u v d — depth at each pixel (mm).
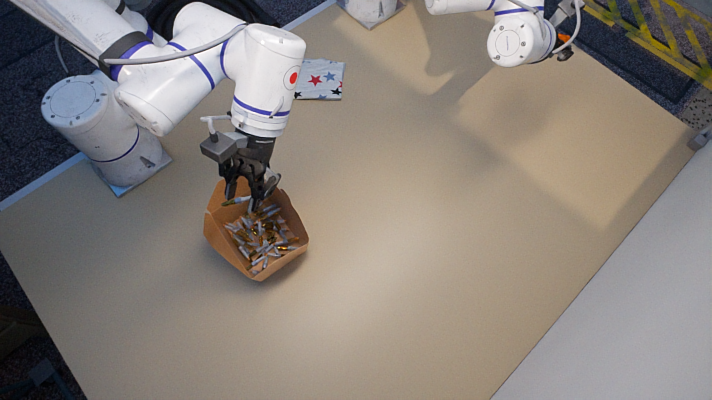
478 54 1458
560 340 938
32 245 1118
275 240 1130
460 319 1078
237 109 679
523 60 837
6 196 1962
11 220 1146
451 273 1128
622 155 1305
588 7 2637
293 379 1005
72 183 1199
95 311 1053
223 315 1061
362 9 1448
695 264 698
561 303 1104
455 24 1515
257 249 1107
